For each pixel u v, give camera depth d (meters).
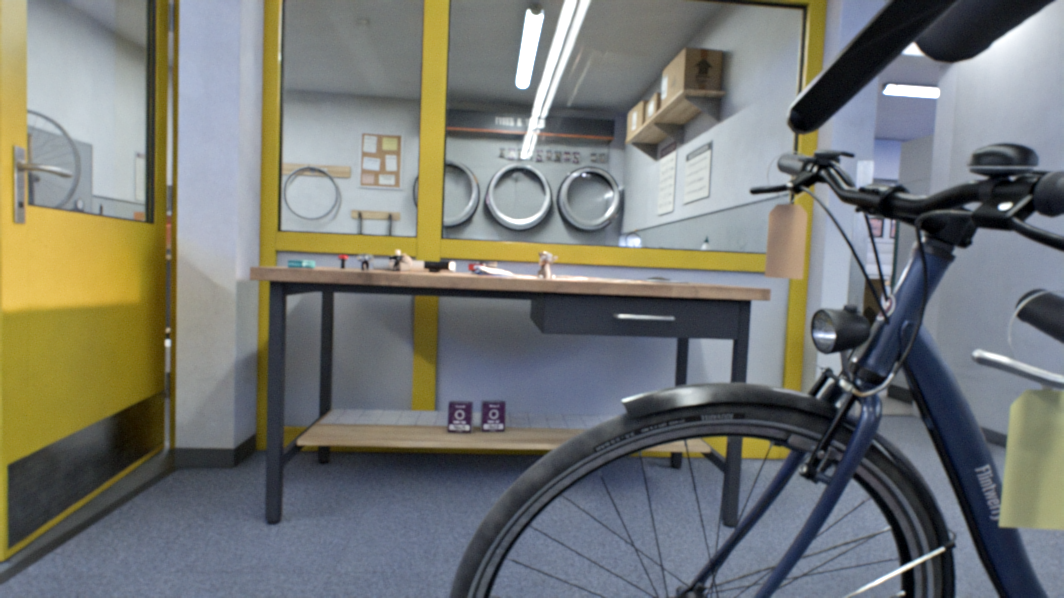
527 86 5.760
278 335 1.805
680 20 4.115
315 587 1.496
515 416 2.433
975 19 0.195
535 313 2.165
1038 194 0.486
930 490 0.769
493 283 1.799
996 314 3.184
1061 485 0.503
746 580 1.623
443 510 1.999
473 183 6.248
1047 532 2.034
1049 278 2.891
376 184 6.374
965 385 3.371
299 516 1.904
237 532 1.775
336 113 6.316
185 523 1.820
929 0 0.141
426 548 1.727
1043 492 0.504
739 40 3.571
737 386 0.722
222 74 2.220
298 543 1.723
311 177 6.334
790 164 0.908
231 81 2.224
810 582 1.628
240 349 2.328
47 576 1.494
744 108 3.461
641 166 5.805
